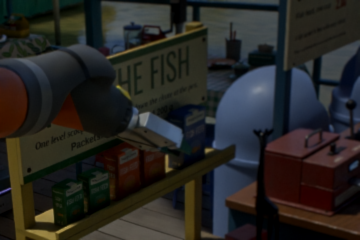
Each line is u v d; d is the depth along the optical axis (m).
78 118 1.440
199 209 2.212
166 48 1.893
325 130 2.851
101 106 1.438
